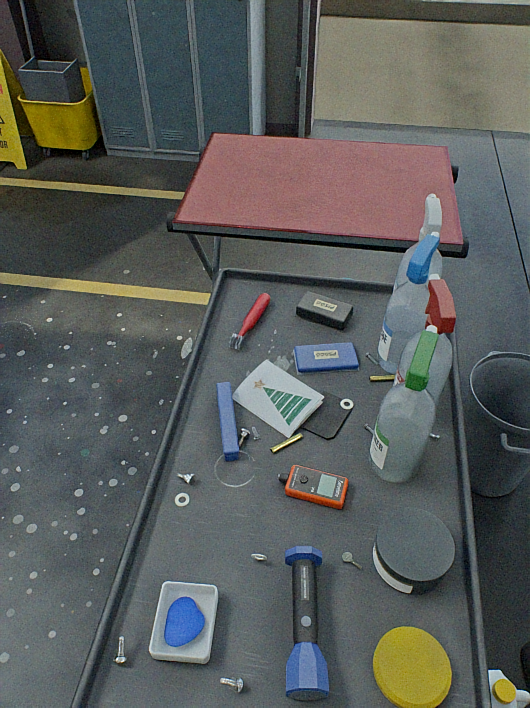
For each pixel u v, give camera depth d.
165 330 2.468
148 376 2.288
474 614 0.826
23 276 2.723
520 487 1.940
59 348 2.397
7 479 1.969
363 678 0.790
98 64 3.128
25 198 3.193
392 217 1.592
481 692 0.758
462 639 0.824
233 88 3.107
